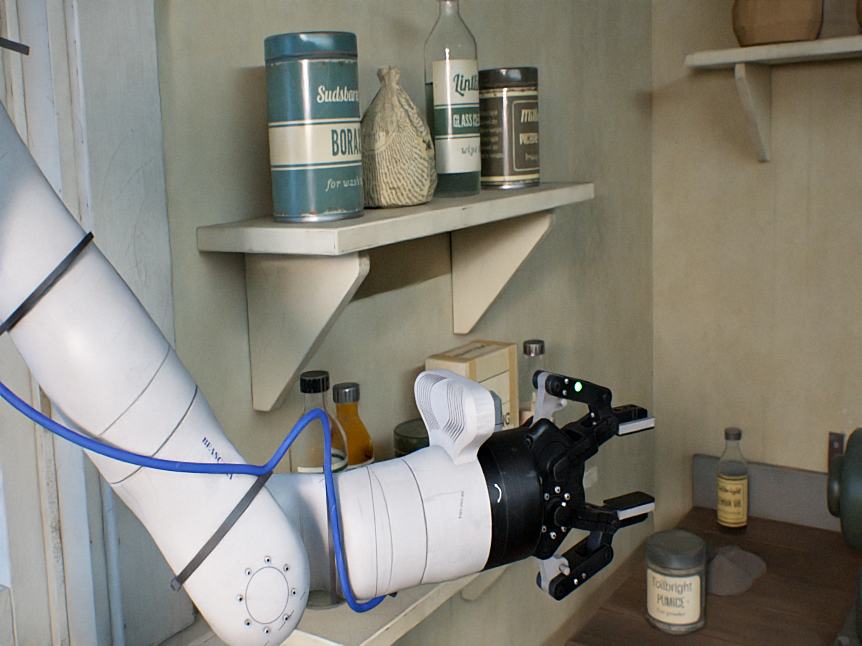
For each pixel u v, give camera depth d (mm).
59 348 536
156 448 554
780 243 1989
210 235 1018
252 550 573
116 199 921
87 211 900
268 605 575
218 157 1055
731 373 2082
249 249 986
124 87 924
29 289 539
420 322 1396
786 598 1715
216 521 568
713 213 2063
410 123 1113
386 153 1105
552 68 1709
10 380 926
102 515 947
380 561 628
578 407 1859
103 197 909
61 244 549
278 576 578
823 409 1979
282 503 651
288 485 654
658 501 2217
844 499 1490
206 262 1047
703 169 2064
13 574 937
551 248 1735
